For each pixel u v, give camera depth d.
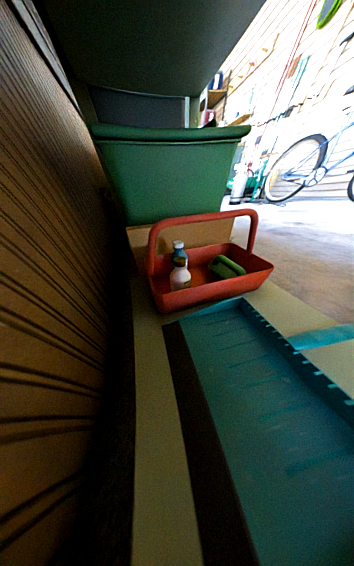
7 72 0.357
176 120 0.703
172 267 0.416
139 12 0.355
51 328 0.209
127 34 0.388
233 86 2.867
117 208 0.751
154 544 0.158
